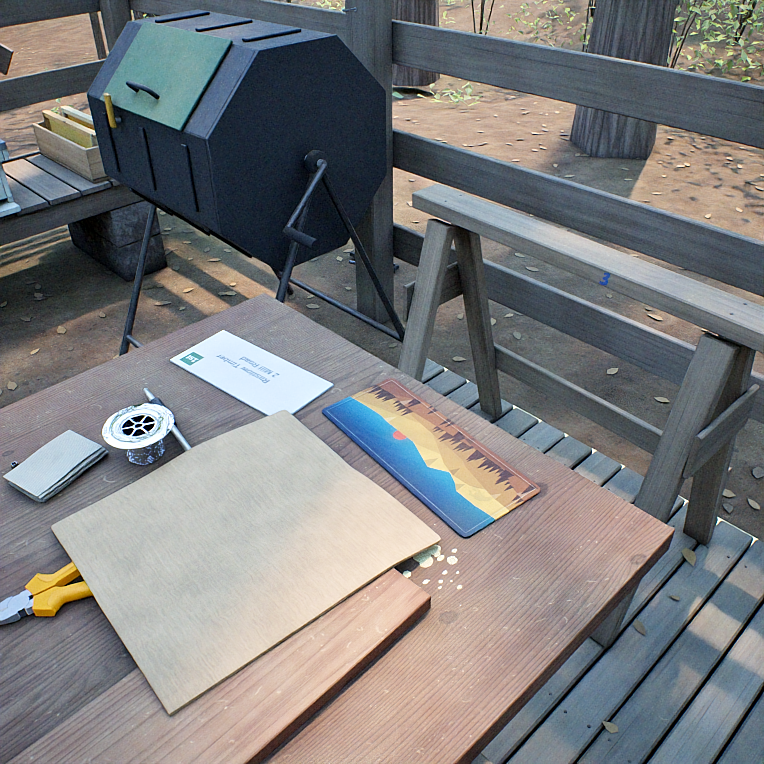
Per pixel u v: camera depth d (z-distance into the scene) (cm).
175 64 169.6
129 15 311.4
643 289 131.8
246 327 115.2
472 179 211.2
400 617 68.8
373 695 64.4
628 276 133.8
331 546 75.4
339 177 186.9
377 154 192.8
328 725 62.1
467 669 66.3
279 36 166.8
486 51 188.7
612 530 79.5
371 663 67.0
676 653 152.4
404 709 63.2
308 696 62.4
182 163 168.2
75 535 78.5
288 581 71.9
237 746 58.8
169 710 61.0
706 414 127.8
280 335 113.1
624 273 134.8
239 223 171.1
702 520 170.5
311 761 59.6
